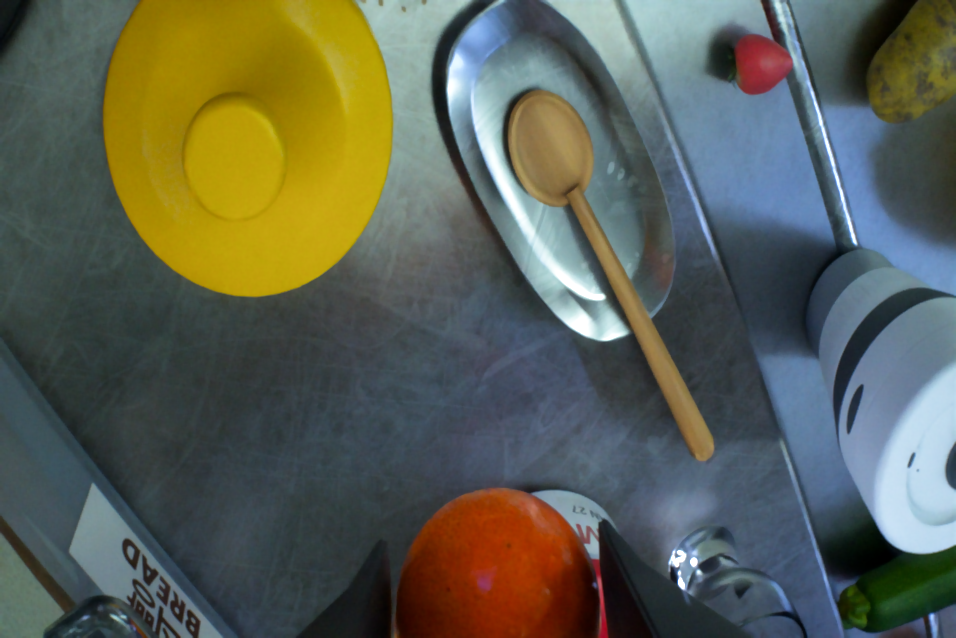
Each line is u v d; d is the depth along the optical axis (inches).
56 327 11.96
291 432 13.31
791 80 14.57
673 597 7.18
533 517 8.67
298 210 9.45
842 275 15.68
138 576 12.46
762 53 13.40
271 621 14.74
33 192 11.13
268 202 8.52
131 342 12.27
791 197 15.55
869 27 14.46
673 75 14.27
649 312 13.08
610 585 8.36
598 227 12.19
